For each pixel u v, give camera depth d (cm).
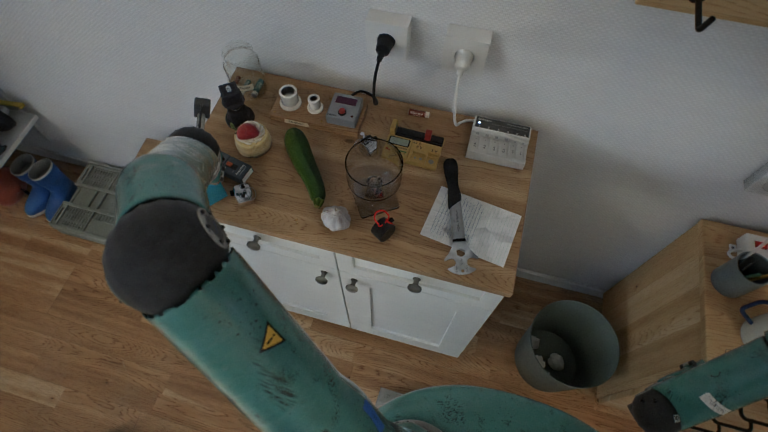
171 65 127.4
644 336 135.2
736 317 108.3
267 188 101.8
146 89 141.1
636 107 96.8
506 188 101.5
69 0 115.8
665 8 75.7
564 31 86.2
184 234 35.0
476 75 96.4
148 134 165.8
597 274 165.1
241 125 101.2
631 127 101.9
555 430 70.5
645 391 75.5
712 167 105.6
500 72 98.6
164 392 163.5
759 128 93.0
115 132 171.4
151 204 36.5
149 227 34.5
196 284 35.7
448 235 96.5
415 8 90.7
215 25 109.5
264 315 39.2
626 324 148.5
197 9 106.7
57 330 173.4
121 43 125.0
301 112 108.4
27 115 173.2
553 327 168.1
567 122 105.8
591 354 156.6
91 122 169.7
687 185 113.0
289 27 103.8
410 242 95.8
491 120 105.8
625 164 112.5
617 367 147.4
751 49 79.5
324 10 97.1
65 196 191.9
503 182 102.2
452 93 107.8
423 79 106.4
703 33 79.4
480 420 71.0
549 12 83.8
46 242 189.6
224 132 108.6
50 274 183.4
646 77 90.0
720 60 82.8
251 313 38.2
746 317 103.2
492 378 165.1
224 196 99.2
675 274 126.7
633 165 112.1
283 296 152.7
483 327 173.3
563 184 125.9
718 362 68.2
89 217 184.4
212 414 160.2
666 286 129.9
